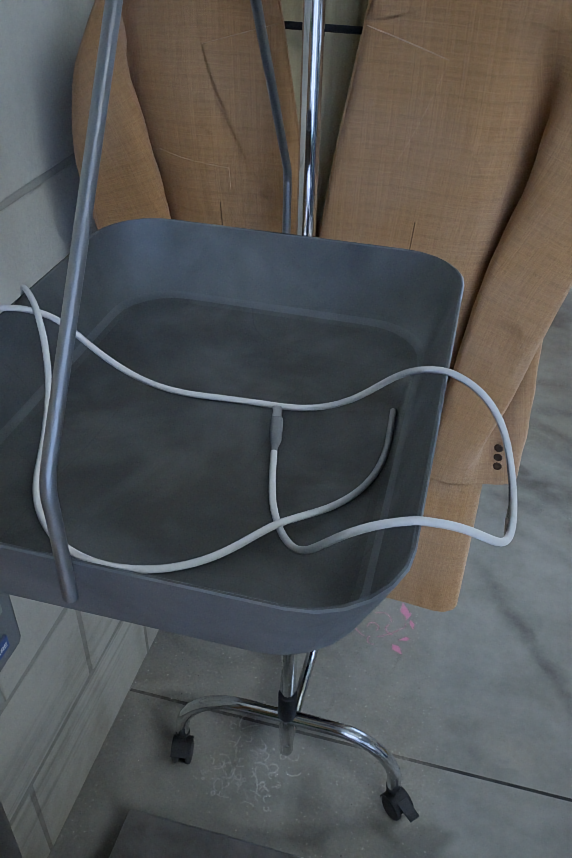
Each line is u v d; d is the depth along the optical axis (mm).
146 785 1532
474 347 941
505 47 754
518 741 1624
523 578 1982
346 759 1584
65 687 1362
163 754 1584
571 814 1504
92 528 455
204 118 870
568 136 780
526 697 1707
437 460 1055
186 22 817
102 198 956
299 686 1576
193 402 558
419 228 880
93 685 1487
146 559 437
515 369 944
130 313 659
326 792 1528
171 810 1494
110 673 1564
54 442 314
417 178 849
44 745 1318
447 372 476
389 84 799
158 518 463
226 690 1705
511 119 799
